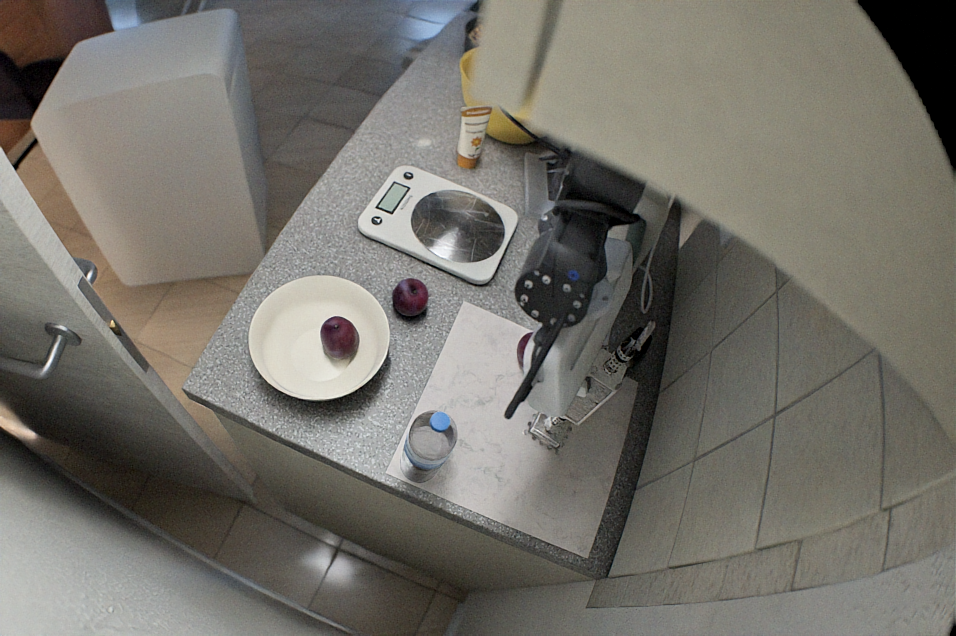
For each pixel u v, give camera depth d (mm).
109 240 1549
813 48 60
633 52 101
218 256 1712
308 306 721
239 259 1741
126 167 1265
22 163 2129
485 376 711
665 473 577
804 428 311
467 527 682
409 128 886
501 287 762
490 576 999
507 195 829
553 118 137
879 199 78
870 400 225
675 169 128
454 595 1461
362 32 2437
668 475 565
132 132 1150
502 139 859
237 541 1518
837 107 68
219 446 1620
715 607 353
